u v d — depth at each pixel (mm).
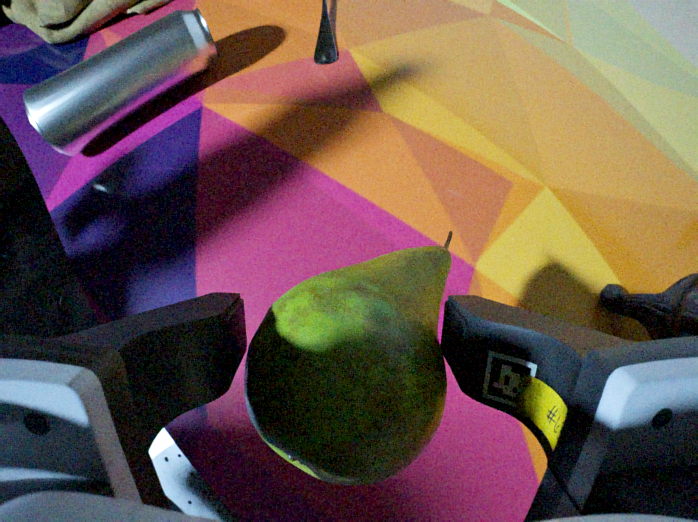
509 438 186
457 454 185
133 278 234
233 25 327
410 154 253
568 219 229
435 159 250
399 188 244
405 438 84
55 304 1117
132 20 360
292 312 91
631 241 221
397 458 86
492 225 231
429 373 90
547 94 270
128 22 359
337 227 237
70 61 342
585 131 255
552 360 71
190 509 462
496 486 176
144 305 226
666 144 249
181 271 233
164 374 74
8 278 1172
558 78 277
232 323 93
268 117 273
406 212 237
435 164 249
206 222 244
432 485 180
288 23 319
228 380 90
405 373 85
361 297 93
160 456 493
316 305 90
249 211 245
